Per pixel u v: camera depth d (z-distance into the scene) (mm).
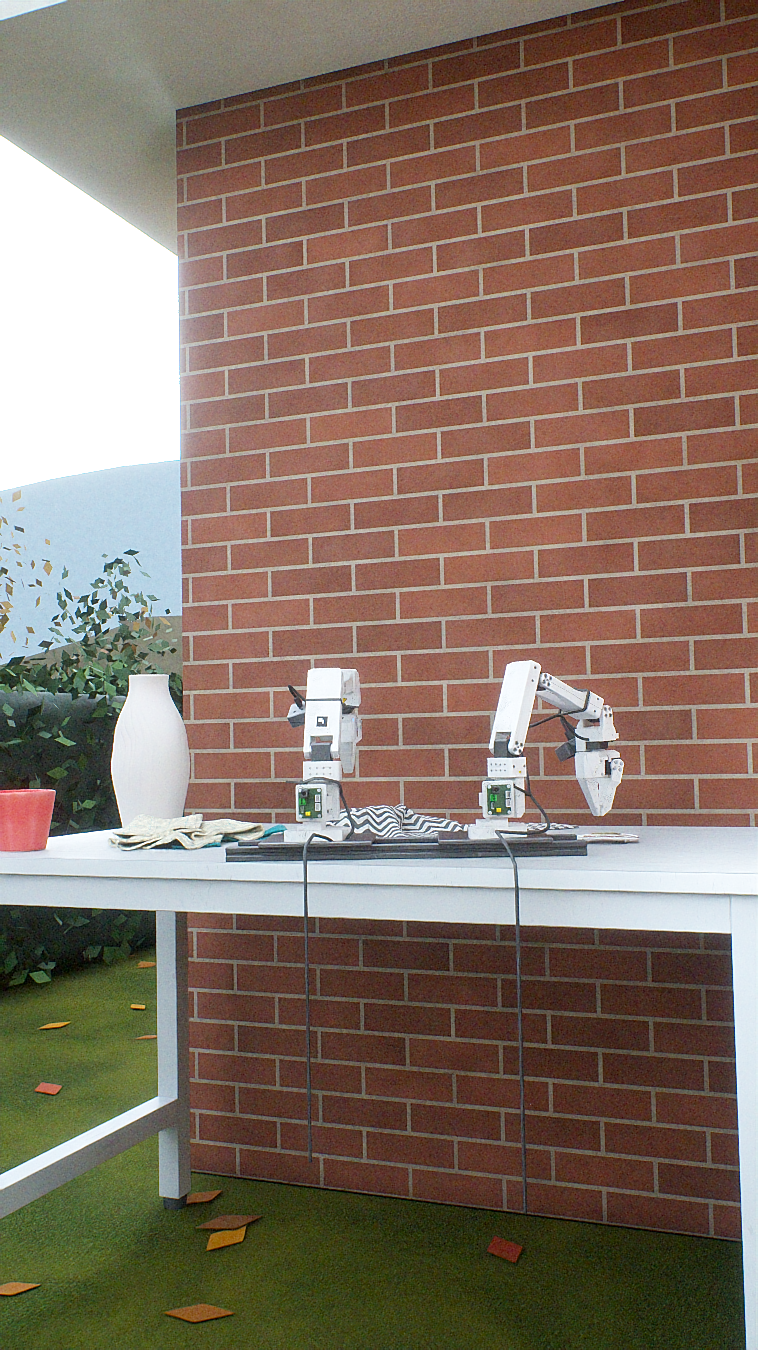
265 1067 2664
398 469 2605
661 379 2404
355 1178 2575
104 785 5309
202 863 1727
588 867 1542
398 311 2620
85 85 2737
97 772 5304
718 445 2358
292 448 2701
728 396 2354
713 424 2363
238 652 2731
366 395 2640
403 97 2636
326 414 2674
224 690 2740
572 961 2422
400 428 2607
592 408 2453
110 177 3182
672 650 2374
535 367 2501
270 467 2720
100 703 5303
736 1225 2287
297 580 2683
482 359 2544
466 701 2527
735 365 2352
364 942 2589
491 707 2506
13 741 4699
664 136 2421
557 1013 2429
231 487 2755
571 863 1595
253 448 2738
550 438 2483
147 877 1762
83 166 3119
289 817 2667
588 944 2412
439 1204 2526
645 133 2436
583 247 2474
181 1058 2530
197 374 2800
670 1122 2339
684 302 2393
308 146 2717
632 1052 2371
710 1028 2319
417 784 2559
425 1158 2519
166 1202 2511
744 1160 1438
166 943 2535
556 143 2504
